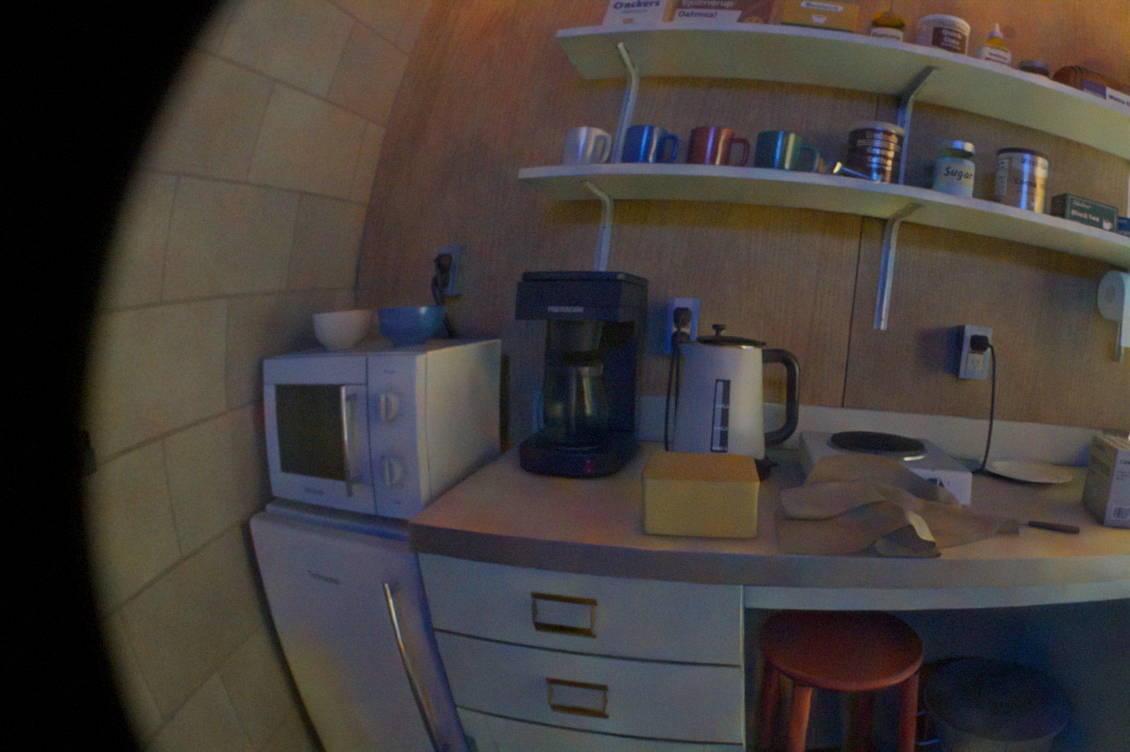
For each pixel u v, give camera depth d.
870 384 1.215
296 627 0.535
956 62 0.870
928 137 1.118
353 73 0.557
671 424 1.123
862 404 1.221
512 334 1.019
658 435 1.122
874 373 1.212
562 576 0.623
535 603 0.617
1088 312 1.287
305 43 0.343
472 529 0.576
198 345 0.329
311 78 0.421
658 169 0.811
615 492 0.795
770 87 1.022
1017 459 1.273
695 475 0.685
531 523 0.632
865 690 0.900
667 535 0.673
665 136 0.885
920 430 1.240
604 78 0.931
